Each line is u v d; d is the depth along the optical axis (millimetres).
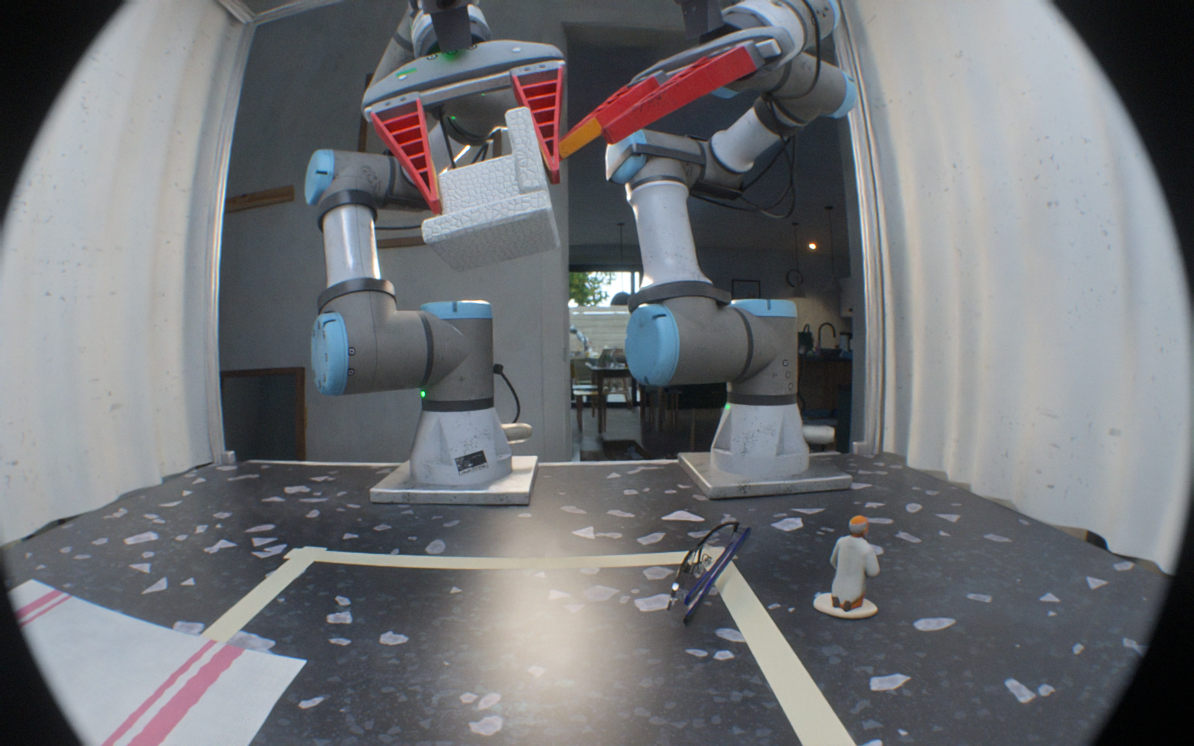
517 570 414
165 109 535
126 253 529
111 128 429
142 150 518
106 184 448
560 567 420
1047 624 234
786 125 540
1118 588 238
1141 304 267
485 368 639
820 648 276
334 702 226
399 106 312
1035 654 209
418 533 492
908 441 740
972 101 457
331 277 565
